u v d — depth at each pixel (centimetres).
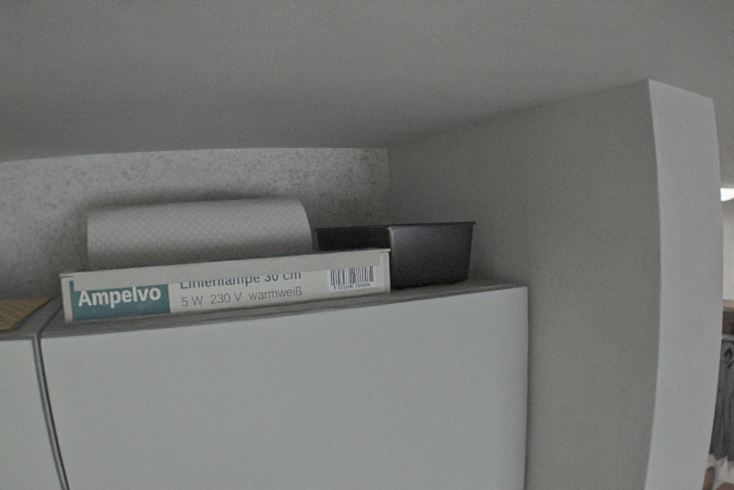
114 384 40.7
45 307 55.3
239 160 77.2
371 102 52.5
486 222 65.9
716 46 31.0
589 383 51.6
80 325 43.0
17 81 31.2
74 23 24.1
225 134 64.4
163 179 72.5
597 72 41.0
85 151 64.2
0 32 22.5
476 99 52.5
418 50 36.1
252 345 45.9
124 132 55.7
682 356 45.4
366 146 83.8
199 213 60.1
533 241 58.5
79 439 39.2
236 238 60.4
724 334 288.2
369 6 27.6
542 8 27.7
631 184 45.5
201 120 54.6
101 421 40.1
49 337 38.4
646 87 42.4
